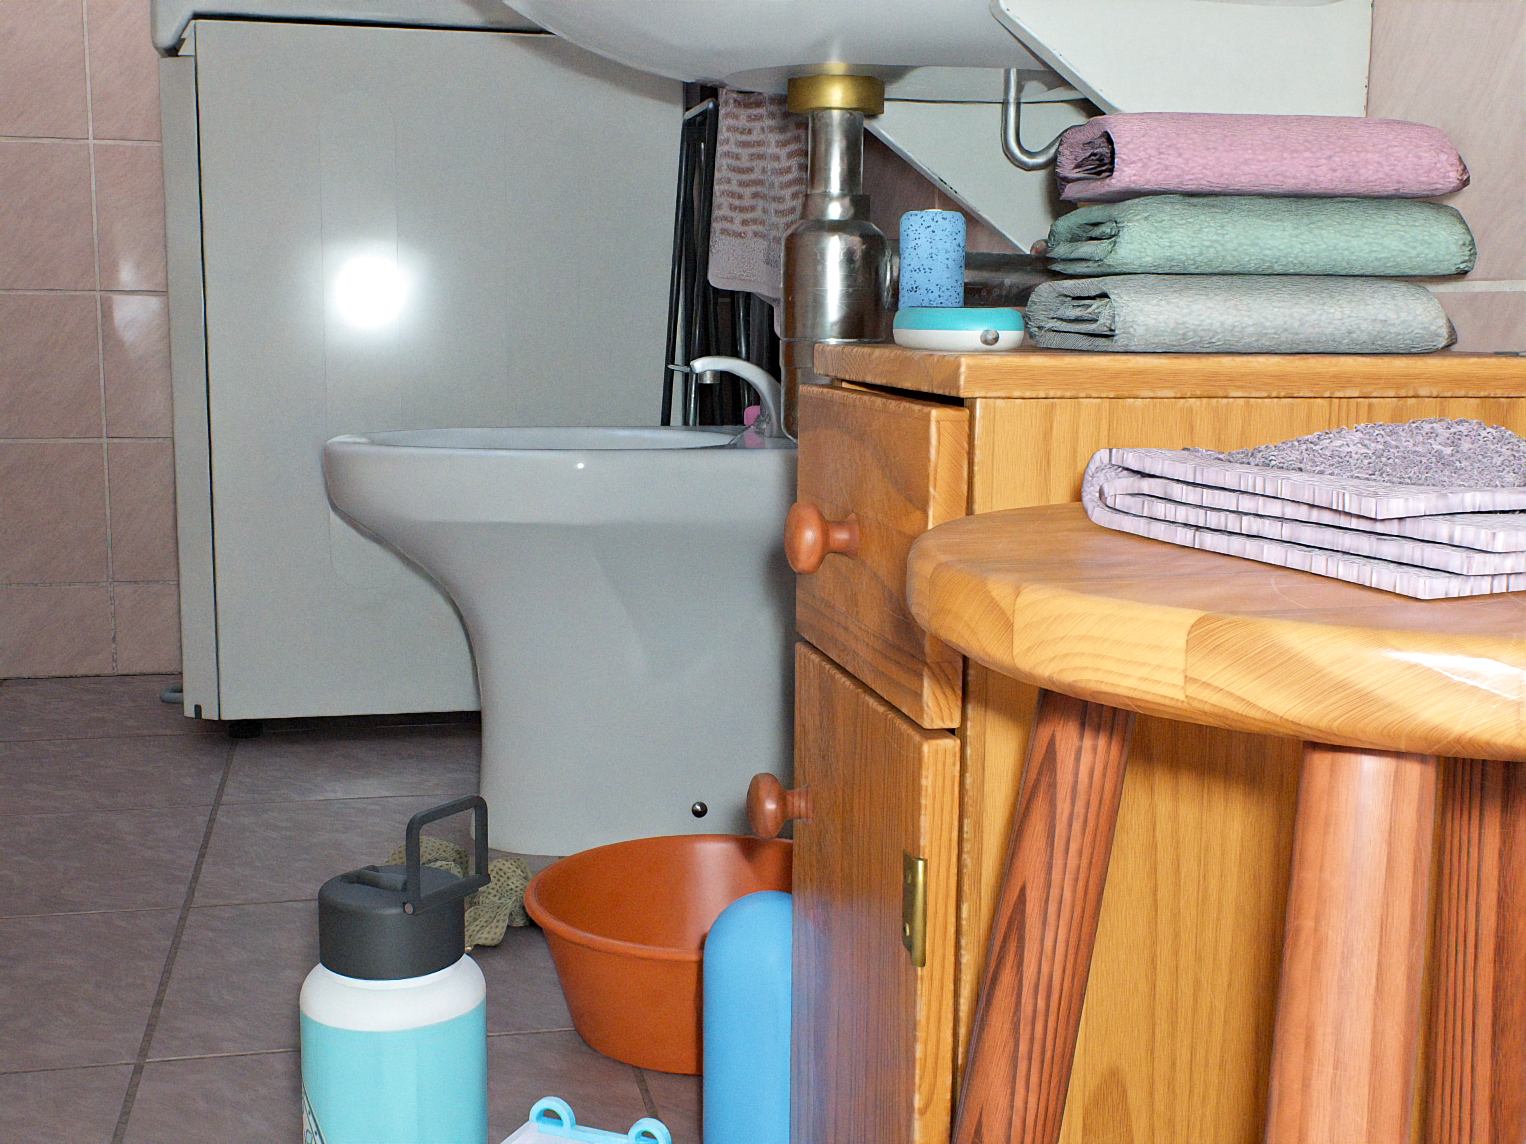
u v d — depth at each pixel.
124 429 2.505
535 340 2.160
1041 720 0.563
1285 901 0.757
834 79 1.028
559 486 1.602
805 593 0.900
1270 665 0.385
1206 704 0.395
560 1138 0.877
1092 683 0.416
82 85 2.431
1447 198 0.868
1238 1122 0.767
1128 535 0.532
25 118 2.422
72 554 2.515
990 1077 0.582
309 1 2.052
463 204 2.120
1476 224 0.846
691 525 1.636
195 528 2.123
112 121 2.445
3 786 1.964
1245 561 0.479
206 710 2.152
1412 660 0.371
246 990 1.386
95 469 2.505
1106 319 0.760
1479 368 0.733
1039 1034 0.575
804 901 0.916
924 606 0.485
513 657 1.722
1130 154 0.730
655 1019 1.221
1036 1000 0.572
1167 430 0.715
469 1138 0.888
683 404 2.215
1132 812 0.736
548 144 2.130
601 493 1.607
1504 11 0.822
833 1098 0.867
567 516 1.611
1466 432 0.569
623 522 1.621
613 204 2.156
